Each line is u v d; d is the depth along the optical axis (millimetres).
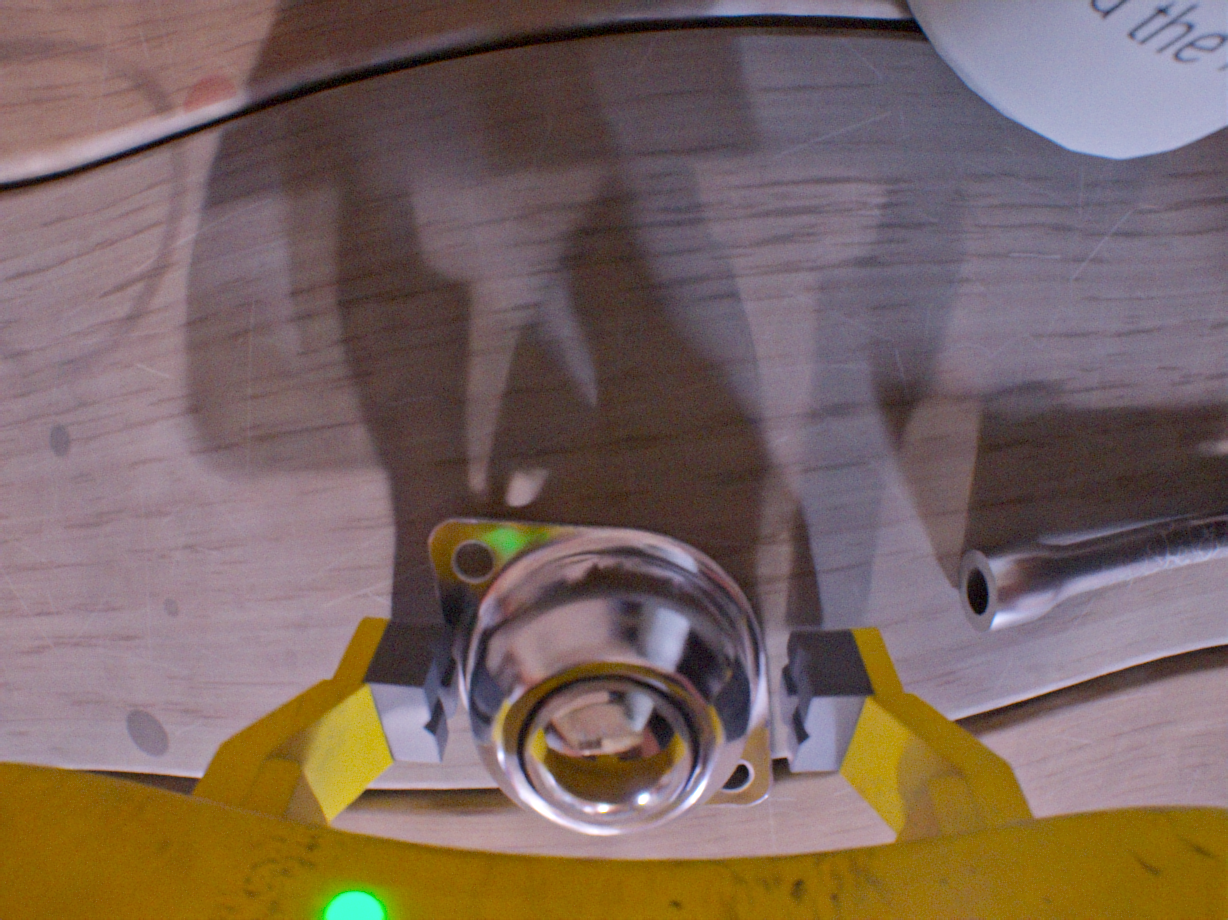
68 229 105
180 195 104
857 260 104
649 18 101
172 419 110
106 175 103
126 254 106
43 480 113
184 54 100
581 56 100
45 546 115
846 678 92
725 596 110
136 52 100
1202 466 108
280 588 114
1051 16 65
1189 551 99
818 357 107
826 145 101
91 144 103
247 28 99
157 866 51
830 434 109
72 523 114
